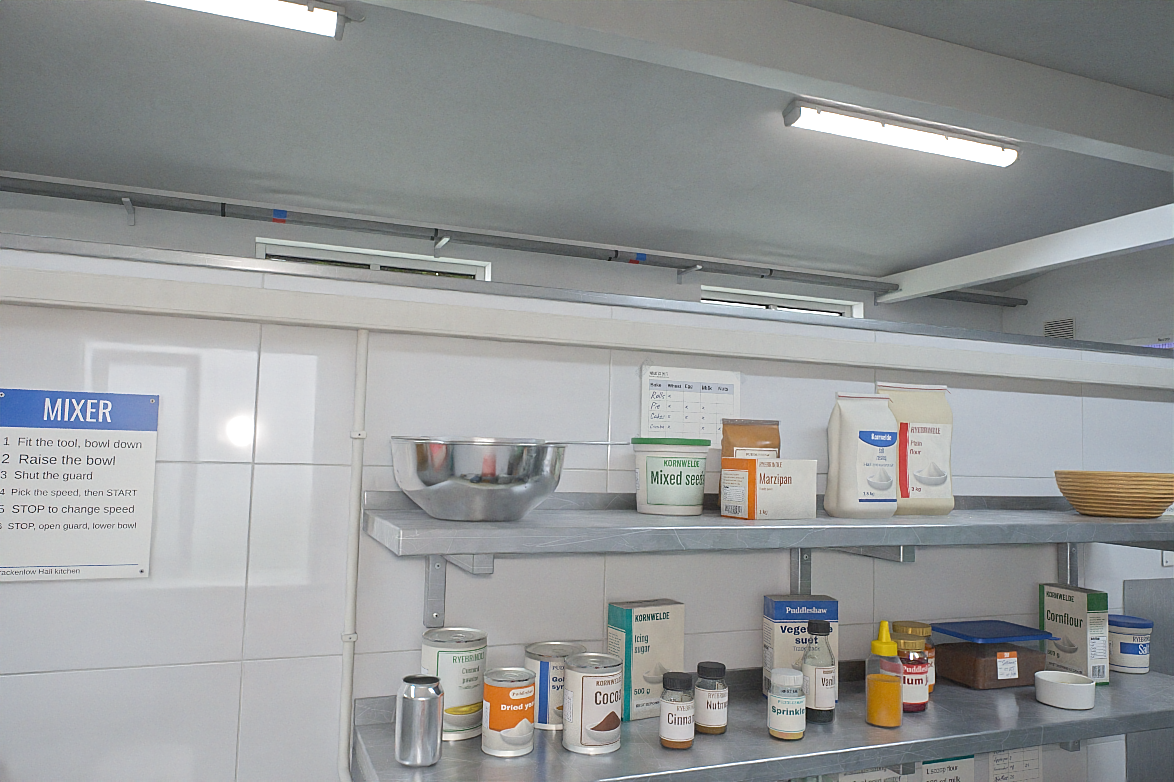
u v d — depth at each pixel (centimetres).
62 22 301.0
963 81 332.6
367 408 143.1
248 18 291.5
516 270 480.1
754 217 476.6
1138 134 367.7
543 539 117.1
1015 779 189.6
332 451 140.7
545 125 378.2
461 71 338.5
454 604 146.6
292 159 395.1
